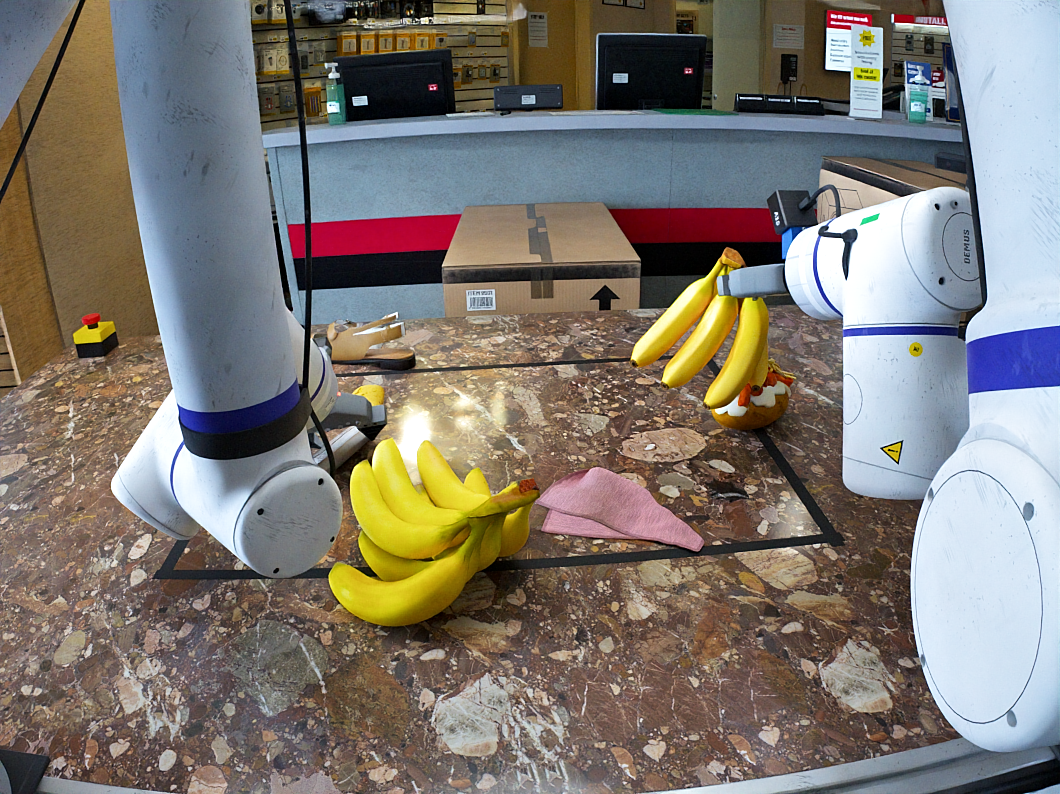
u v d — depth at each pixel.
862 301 0.559
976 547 0.310
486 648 0.630
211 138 0.433
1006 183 0.312
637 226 2.273
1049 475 0.267
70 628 0.635
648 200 2.230
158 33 0.393
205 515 0.564
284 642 0.636
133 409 1.116
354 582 0.660
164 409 0.650
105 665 0.593
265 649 0.626
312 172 2.153
